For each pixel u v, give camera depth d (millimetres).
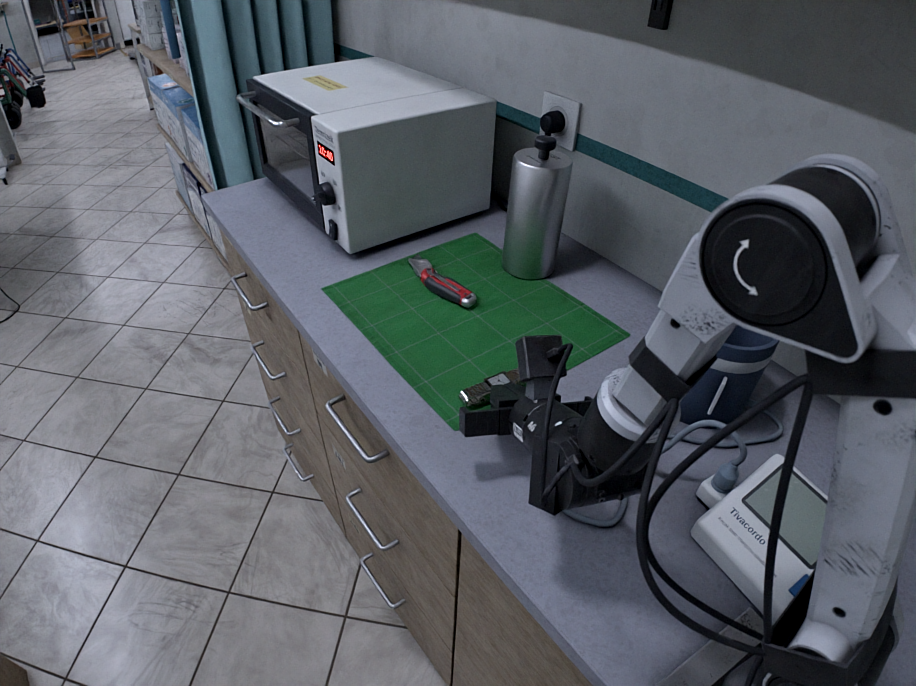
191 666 1145
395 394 669
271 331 1081
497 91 991
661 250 834
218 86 1224
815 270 194
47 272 2377
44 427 1660
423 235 973
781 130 610
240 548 1389
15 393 1770
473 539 533
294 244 938
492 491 565
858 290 193
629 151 809
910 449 205
